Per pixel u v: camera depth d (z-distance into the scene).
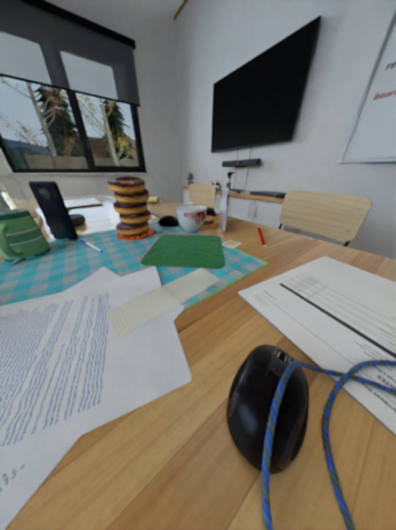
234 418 0.116
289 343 0.188
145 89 2.422
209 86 2.144
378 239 1.269
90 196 1.453
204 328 0.207
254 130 1.744
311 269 0.324
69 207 0.975
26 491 0.101
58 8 1.684
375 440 0.120
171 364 0.168
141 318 0.219
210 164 2.534
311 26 1.188
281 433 0.103
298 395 0.117
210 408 0.137
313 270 0.321
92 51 1.964
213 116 2.133
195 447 0.117
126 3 1.988
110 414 0.133
